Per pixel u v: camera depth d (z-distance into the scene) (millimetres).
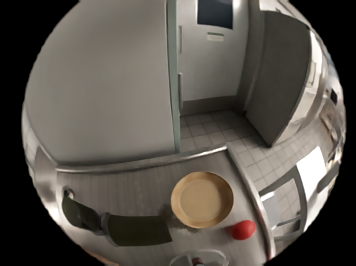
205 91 1602
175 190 258
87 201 212
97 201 223
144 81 199
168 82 214
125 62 166
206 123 1689
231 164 325
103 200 230
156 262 113
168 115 267
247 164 1207
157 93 223
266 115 1309
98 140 261
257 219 192
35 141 135
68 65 119
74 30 76
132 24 124
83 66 138
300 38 405
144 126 271
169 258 130
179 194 261
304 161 331
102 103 201
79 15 54
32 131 117
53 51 69
